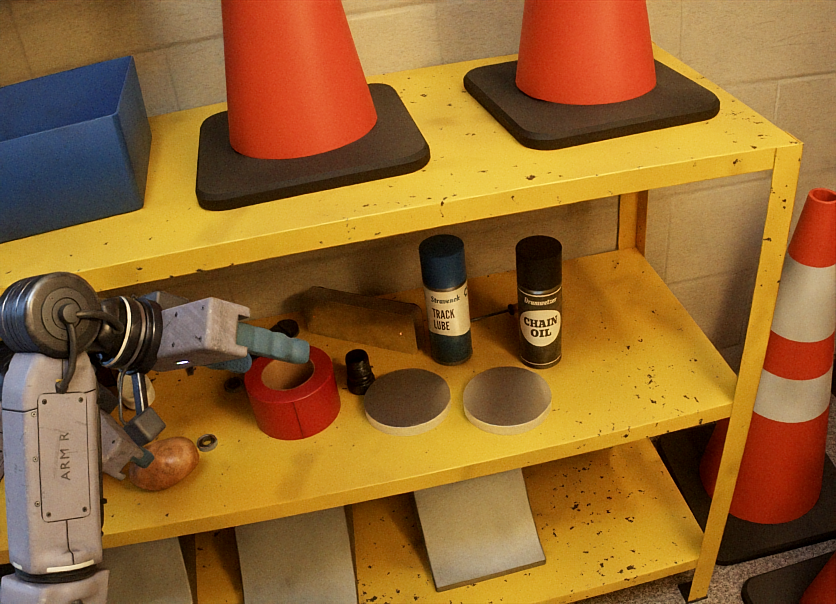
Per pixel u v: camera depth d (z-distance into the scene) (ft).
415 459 3.443
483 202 2.662
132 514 3.310
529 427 3.502
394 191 2.728
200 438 3.652
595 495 4.703
